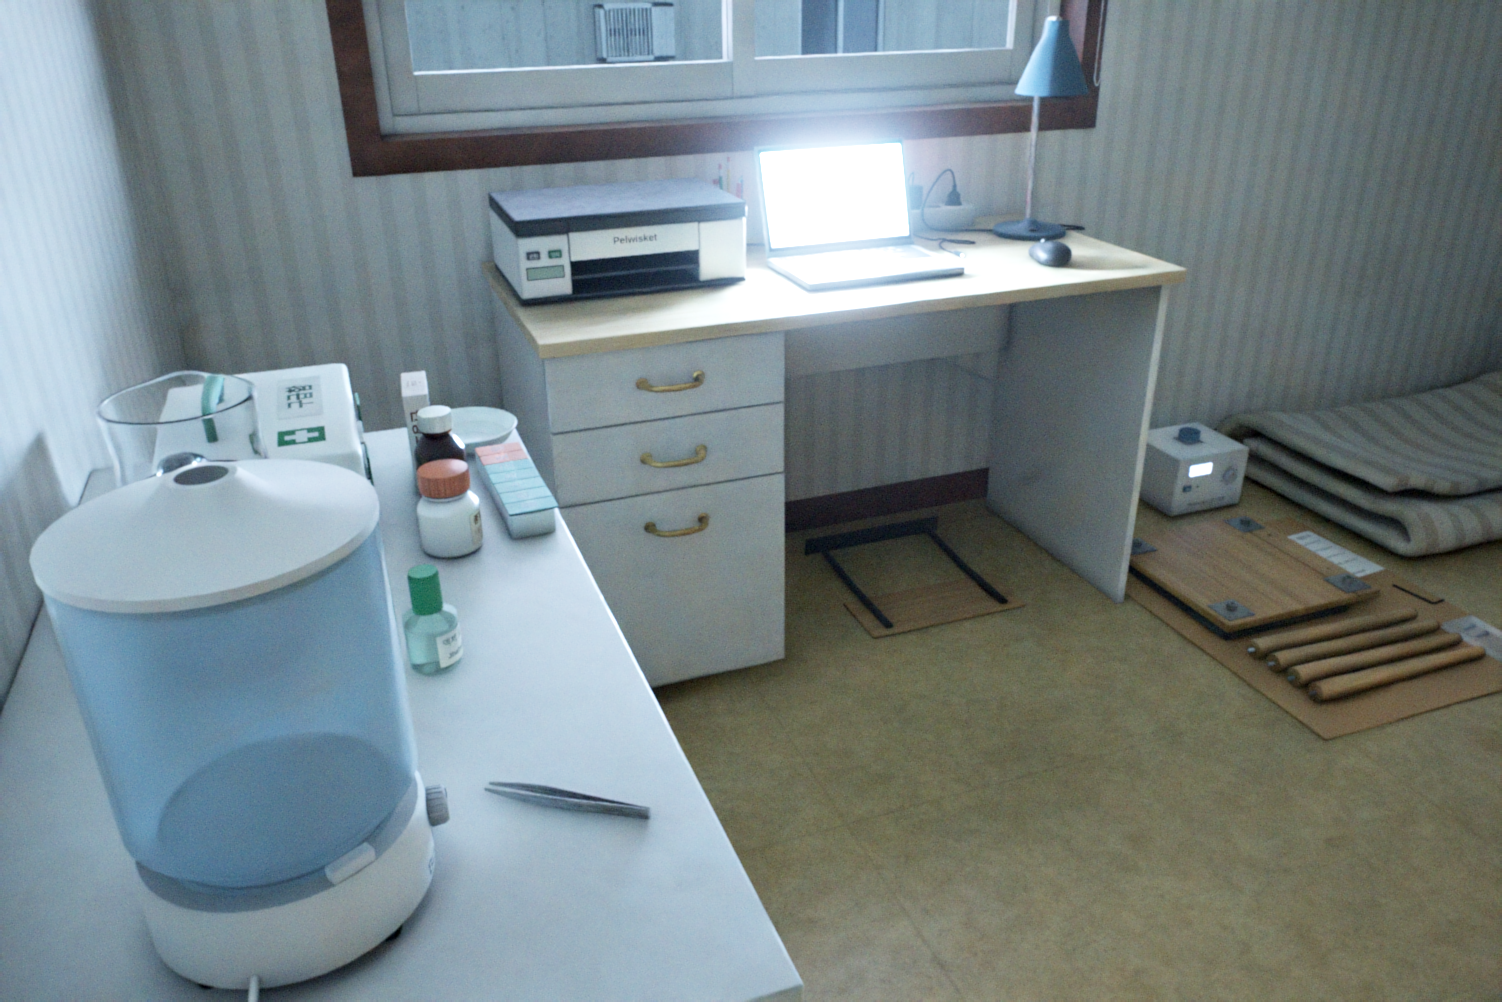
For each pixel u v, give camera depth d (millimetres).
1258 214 2884
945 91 2558
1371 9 2757
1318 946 1585
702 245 1988
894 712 2092
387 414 2310
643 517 1938
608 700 821
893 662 2241
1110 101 2607
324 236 2136
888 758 1971
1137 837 1786
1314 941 1593
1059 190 2653
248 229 2086
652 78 2338
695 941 617
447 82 2206
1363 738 2006
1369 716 2054
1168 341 2944
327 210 2120
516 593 963
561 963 605
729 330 1835
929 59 2566
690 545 1993
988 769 1941
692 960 605
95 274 1421
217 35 1950
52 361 1139
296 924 567
